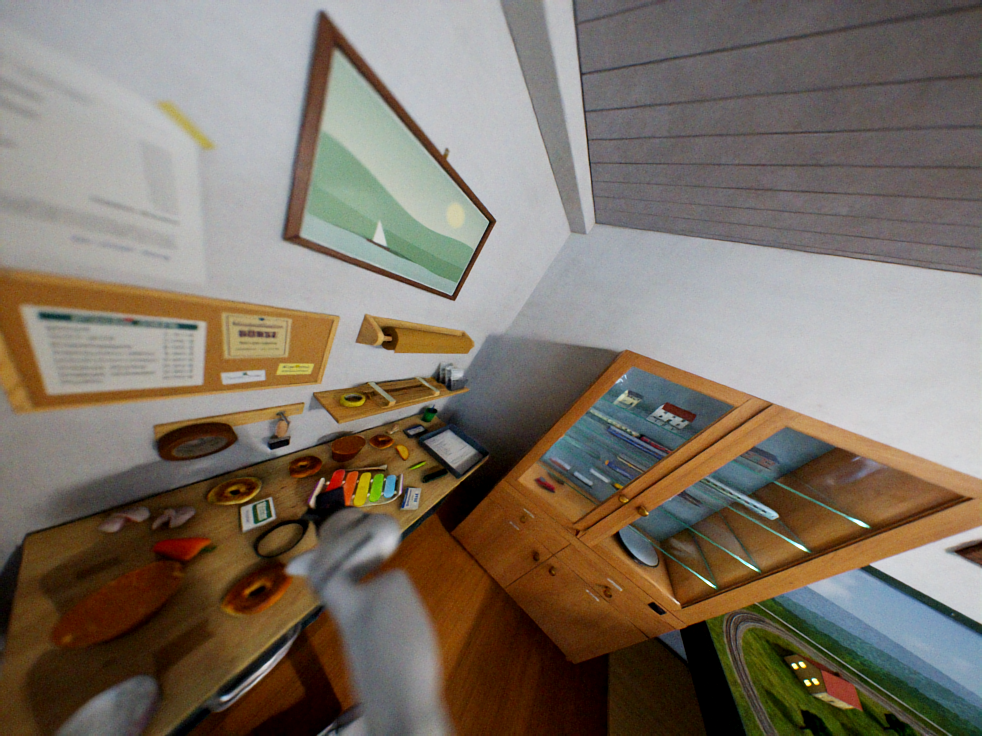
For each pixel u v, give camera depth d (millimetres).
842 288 756
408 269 639
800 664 729
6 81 211
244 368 506
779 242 791
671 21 396
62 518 459
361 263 529
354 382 790
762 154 544
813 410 811
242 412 571
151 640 377
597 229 1122
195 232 342
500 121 555
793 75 403
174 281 360
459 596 1094
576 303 1205
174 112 273
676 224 903
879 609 770
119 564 437
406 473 886
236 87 291
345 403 680
